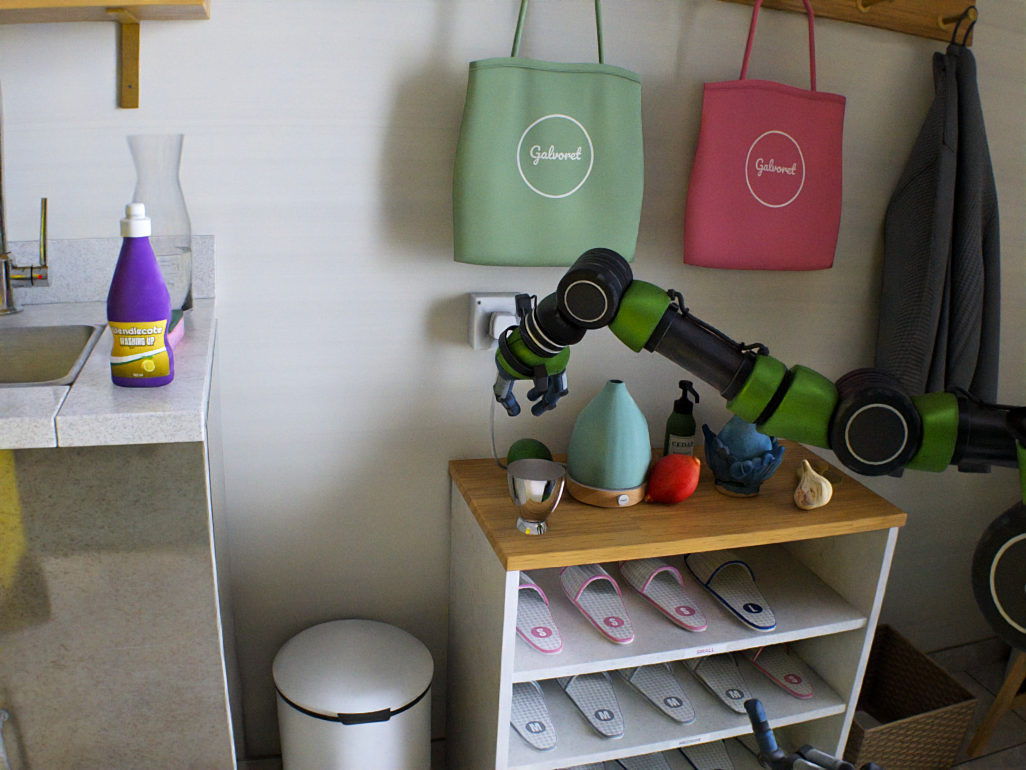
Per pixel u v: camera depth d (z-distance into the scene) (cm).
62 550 83.9
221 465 124.4
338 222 131.0
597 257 100.7
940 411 93.2
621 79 129.2
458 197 128.1
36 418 77.3
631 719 141.6
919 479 178.5
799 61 143.6
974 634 199.6
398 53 125.9
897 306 153.3
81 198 119.2
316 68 123.4
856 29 144.7
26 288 119.4
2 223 110.9
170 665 90.9
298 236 129.9
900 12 144.1
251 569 143.2
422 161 131.7
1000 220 165.5
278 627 147.6
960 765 168.3
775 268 146.0
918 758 158.7
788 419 96.9
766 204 140.7
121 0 95.8
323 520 144.2
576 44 132.7
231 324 130.9
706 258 140.7
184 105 119.7
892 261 152.9
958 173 148.4
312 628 143.0
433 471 147.1
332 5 121.2
